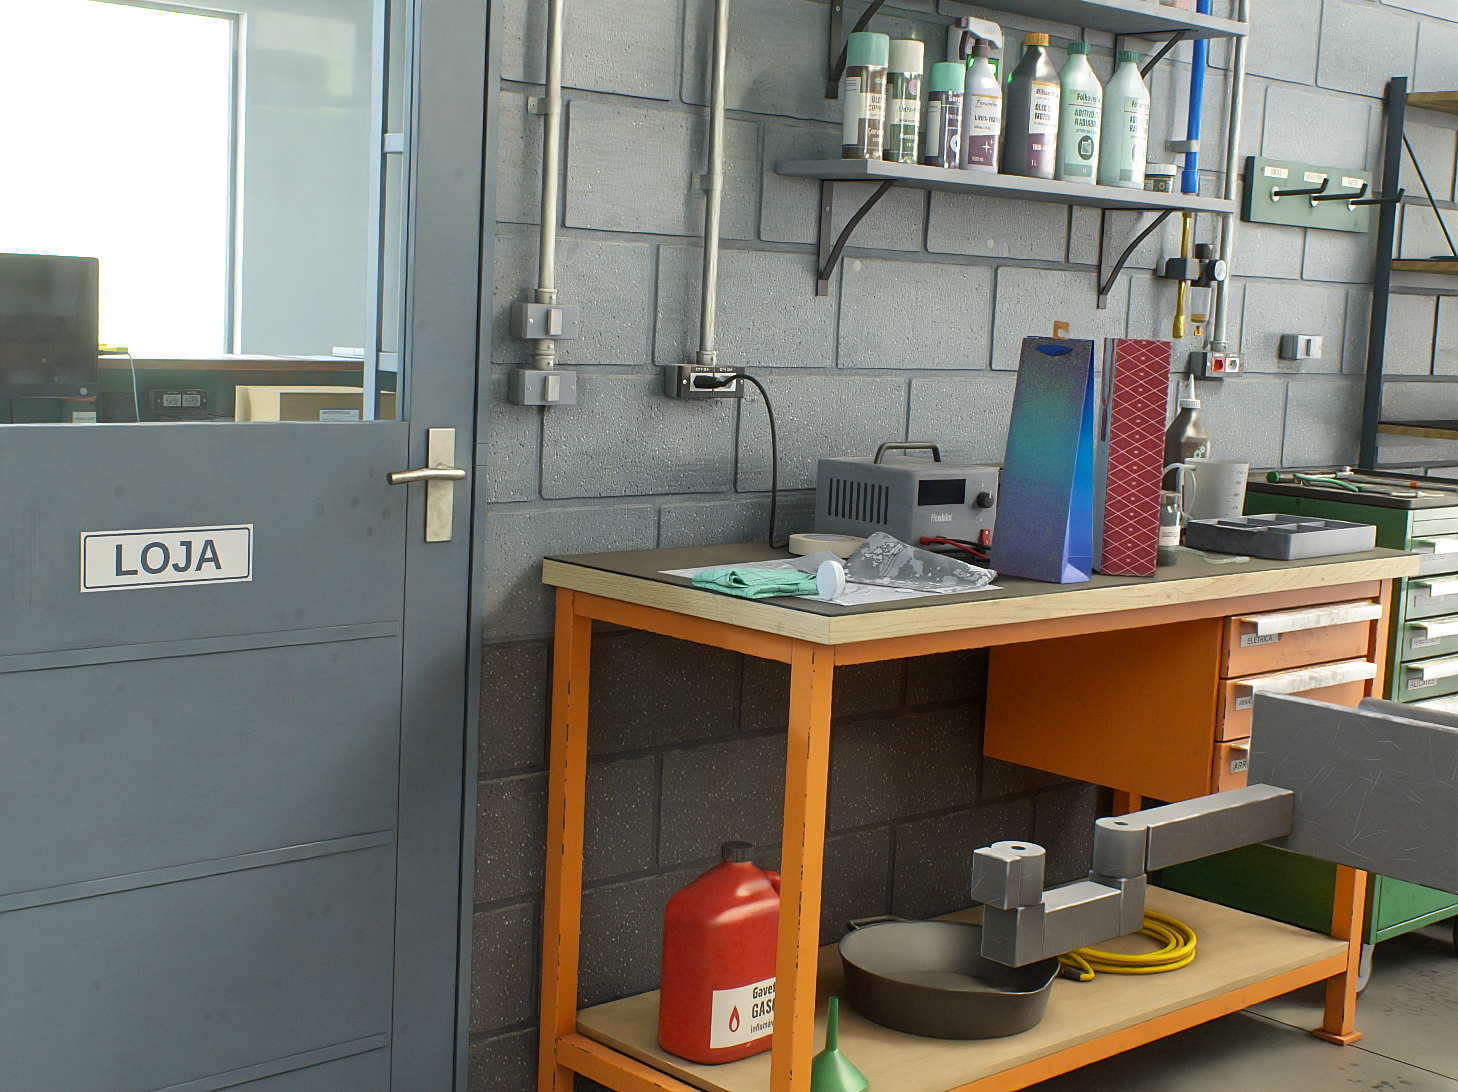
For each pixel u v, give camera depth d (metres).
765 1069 2.975
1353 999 3.752
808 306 3.373
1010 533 3.068
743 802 3.411
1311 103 4.312
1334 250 4.442
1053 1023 3.222
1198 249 4.032
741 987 2.983
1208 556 3.432
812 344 3.390
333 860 2.870
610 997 3.261
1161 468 3.108
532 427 3.015
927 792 3.732
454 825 3.006
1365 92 4.450
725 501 3.303
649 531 3.196
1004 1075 3.058
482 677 3.008
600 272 3.067
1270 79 4.205
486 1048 3.100
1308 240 4.368
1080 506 3.034
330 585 2.812
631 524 3.169
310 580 2.789
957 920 3.734
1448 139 4.717
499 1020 3.110
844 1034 3.131
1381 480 4.238
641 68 3.072
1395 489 4.147
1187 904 3.903
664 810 3.291
